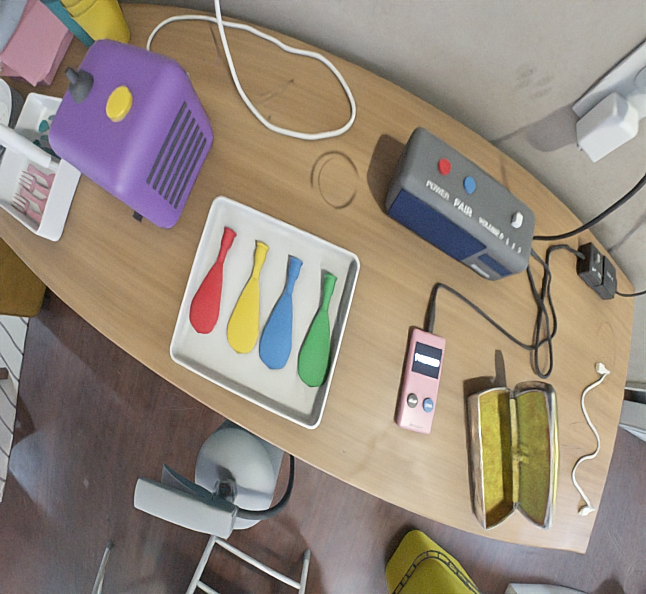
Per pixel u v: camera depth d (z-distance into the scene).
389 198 0.288
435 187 0.245
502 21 0.203
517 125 0.296
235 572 1.066
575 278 0.317
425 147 0.248
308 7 0.303
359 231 0.316
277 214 0.316
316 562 1.078
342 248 0.314
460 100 0.318
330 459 0.294
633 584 1.051
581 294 0.316
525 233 0.243
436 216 0.255
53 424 1.094
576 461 0.295
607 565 1.059
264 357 0.293
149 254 0.309
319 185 0.320
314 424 0.278
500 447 0.292
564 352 0.308
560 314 0.312
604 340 0.311
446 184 0.245
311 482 1.108
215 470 0.517
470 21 0.226
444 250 0.302
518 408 0.269
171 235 0.312
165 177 0.247
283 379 0.298
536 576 1.062
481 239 0.248
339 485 1.109
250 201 0.317
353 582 1.071
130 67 0.206
